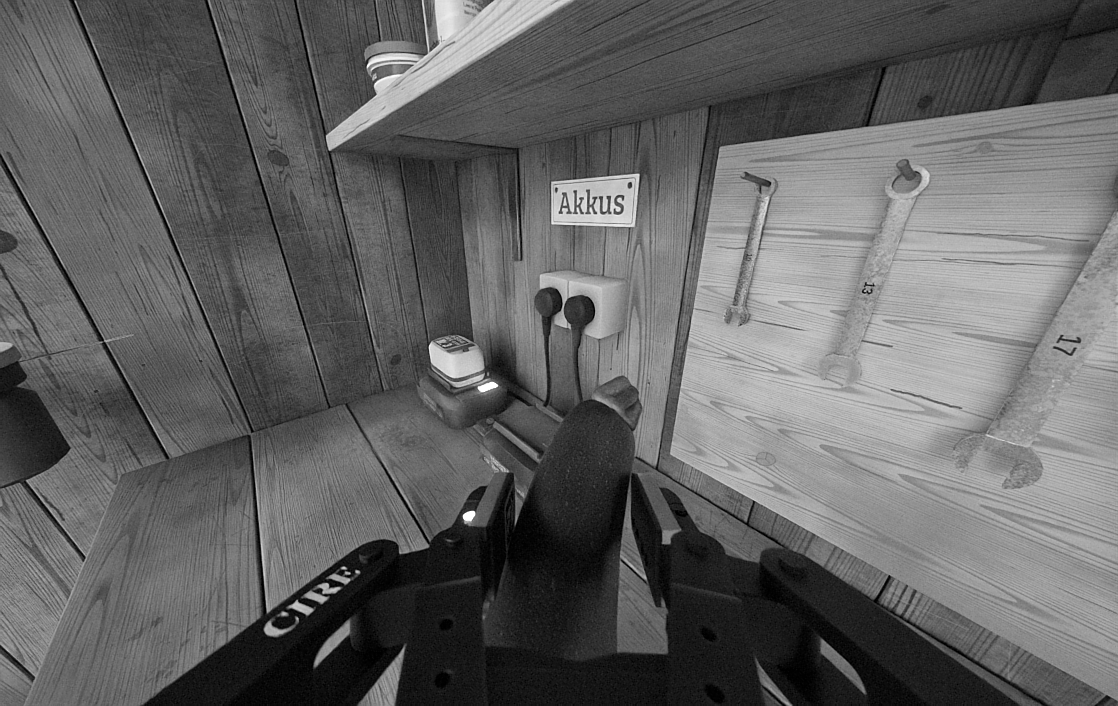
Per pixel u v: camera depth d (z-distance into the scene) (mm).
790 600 68
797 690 68
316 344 649
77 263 445
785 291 313
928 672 52
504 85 272
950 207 228
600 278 481
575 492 113
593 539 107
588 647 93
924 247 242
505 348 766
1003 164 209
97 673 291
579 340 474
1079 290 195
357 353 702
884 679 53
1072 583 231
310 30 522
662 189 397
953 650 305
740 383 366
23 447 347
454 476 501
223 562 382
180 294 514
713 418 401
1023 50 205
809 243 290
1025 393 217
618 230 457
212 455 550
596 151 451
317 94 550
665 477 494
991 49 213
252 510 448
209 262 524
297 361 637
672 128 371
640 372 492
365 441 579
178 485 490
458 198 744
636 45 207
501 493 111
